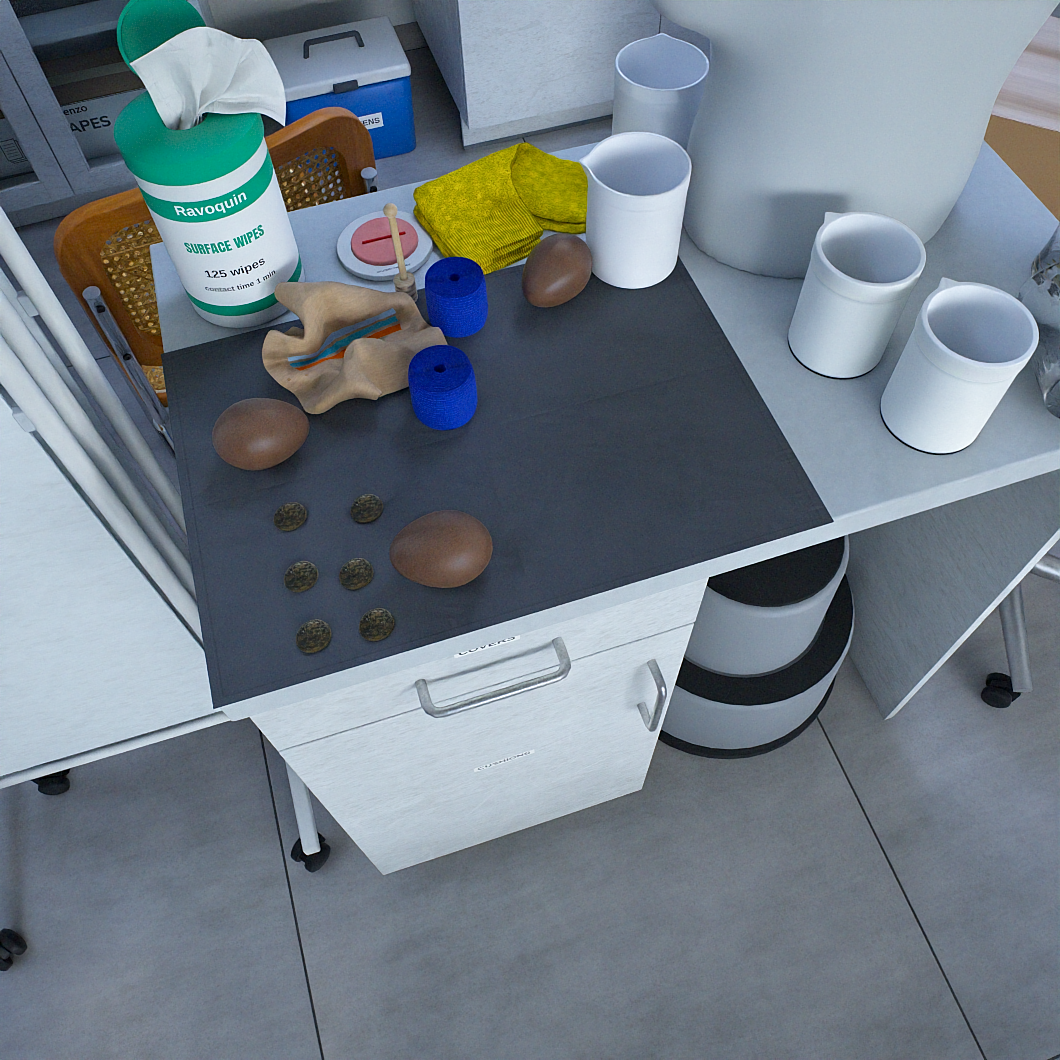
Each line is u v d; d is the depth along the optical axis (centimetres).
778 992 136.6
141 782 154.6
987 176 95.8
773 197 80.2
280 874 146.6
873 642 154.4
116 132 71.7
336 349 84.0
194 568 72.7
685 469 76.8
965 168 83.1
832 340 78.0
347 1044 133.9
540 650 83.7
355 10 249.7
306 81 214.9
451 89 233.5
